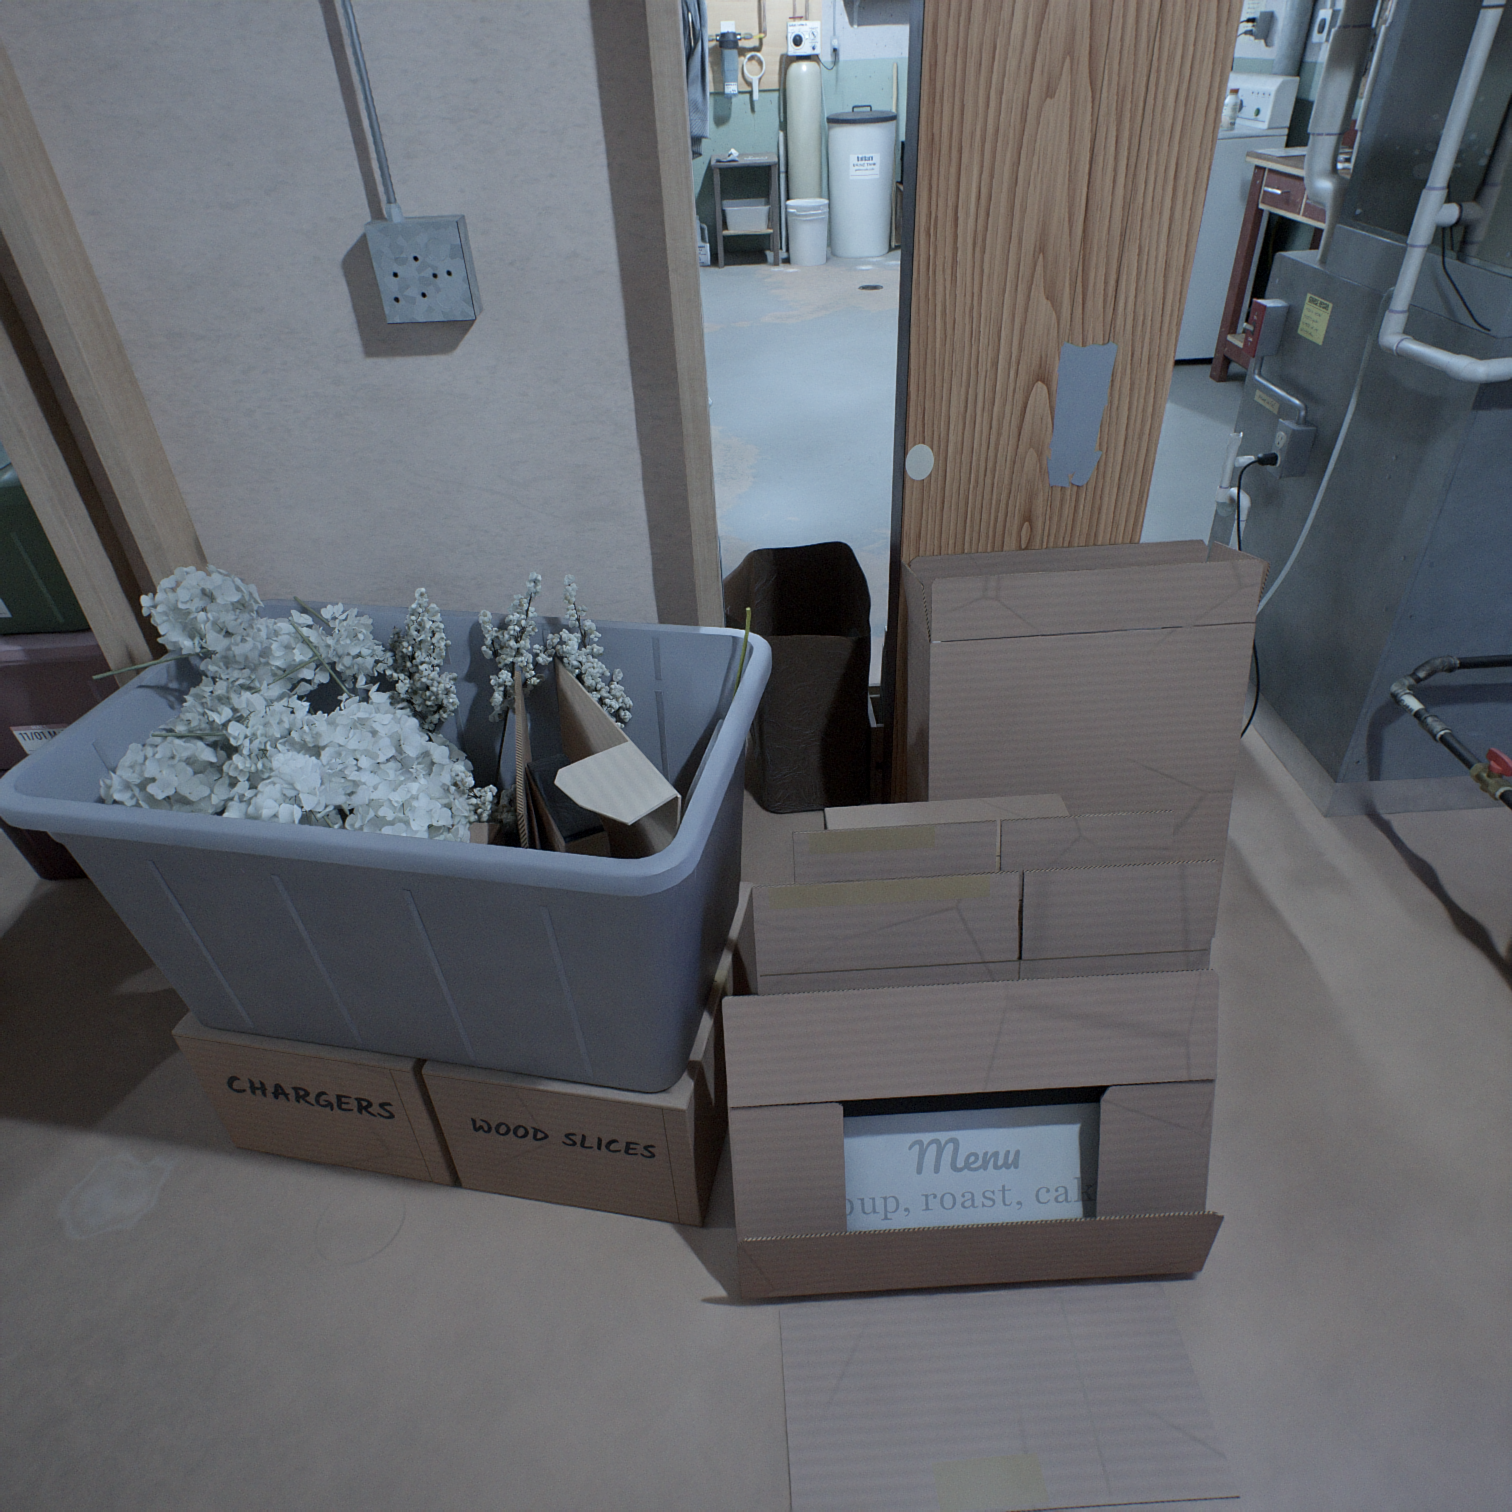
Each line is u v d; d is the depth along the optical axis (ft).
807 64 22.009
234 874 3.860
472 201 4.494
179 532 5.138
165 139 4.325
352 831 3.530
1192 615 5.151
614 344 4.854
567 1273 4.588
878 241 23.554
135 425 4.824
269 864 3.756
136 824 3.630
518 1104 4.433
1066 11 4.254
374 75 4.225
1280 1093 5.199
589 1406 4.148
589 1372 4.250
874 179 22.757
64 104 4.246
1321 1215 4.678
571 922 3.643
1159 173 4.605
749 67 22.750
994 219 4.679
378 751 3.978
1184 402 14.196
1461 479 5.569
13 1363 4.392
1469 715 6.473
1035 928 4.192
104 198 4.439
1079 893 4.151
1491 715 6.480
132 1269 4.697
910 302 4.873
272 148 4.356
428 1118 4.642
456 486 5.216
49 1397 4.275
